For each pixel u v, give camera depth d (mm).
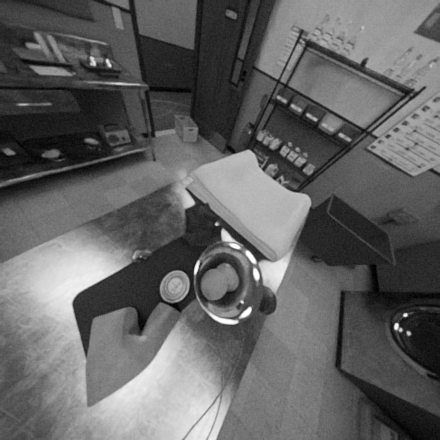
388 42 1077
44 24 956
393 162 1407
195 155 2292
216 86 1957
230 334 390
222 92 1950
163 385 300
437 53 980
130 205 524
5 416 226
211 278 274
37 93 805
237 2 1348
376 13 1043
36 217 1111
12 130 1158
